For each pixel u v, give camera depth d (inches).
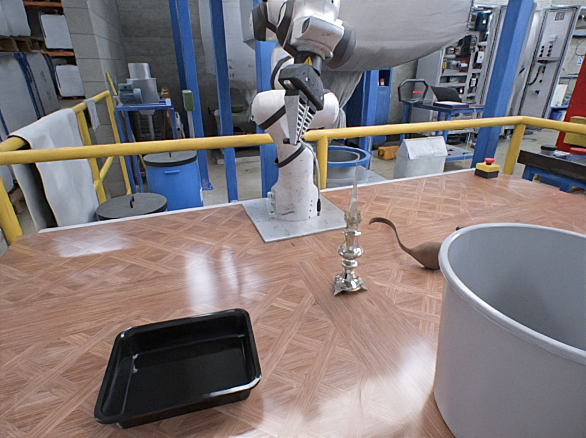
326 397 20.08
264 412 19.22
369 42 64.02
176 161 94.84
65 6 112.94
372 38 63.40
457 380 16.36
